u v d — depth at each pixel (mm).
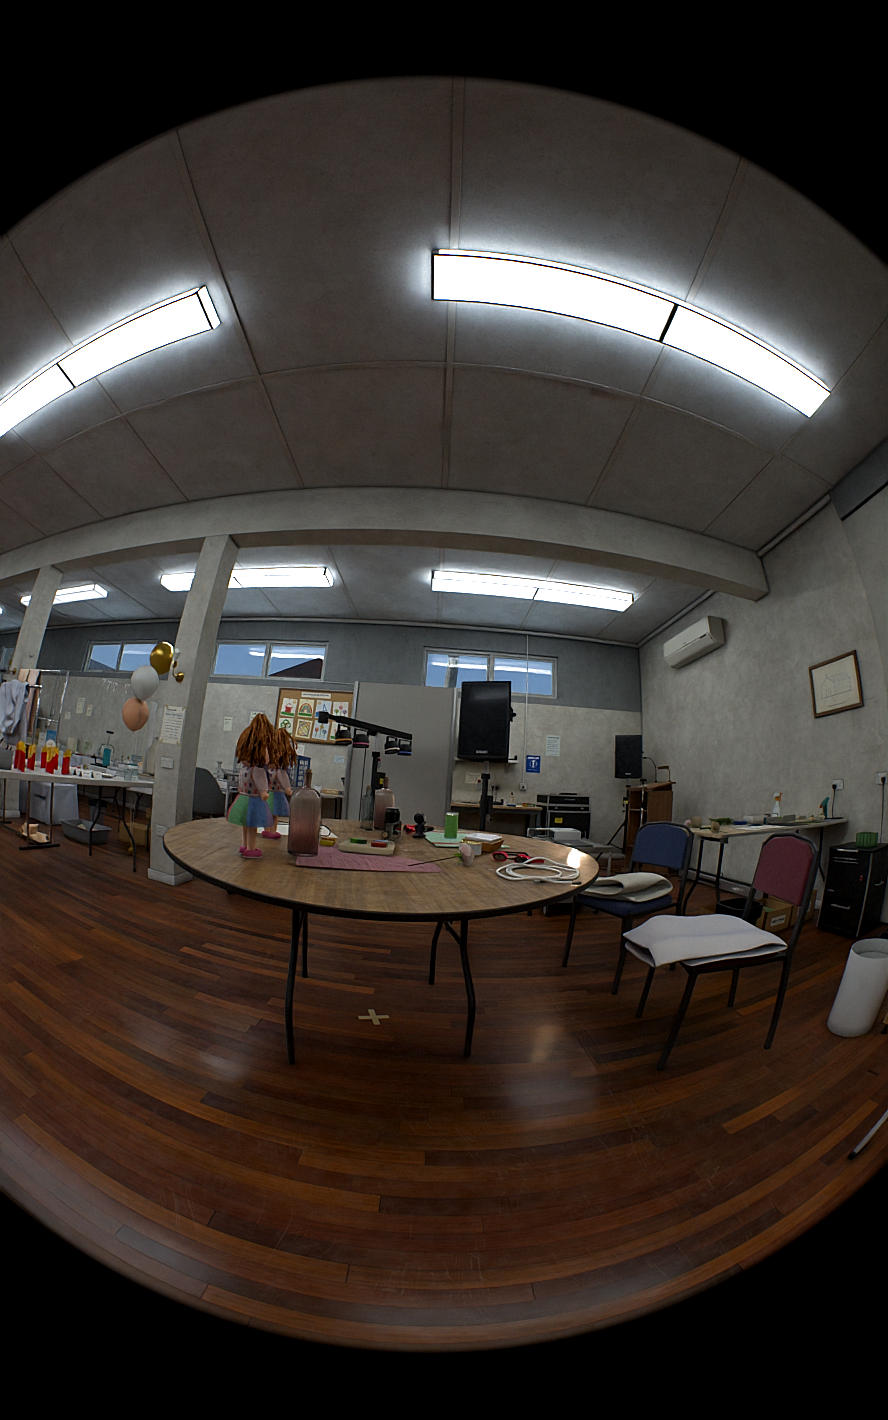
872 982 522
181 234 572
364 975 1658
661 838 1890
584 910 2840
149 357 1375
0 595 4236
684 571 2901
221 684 5757
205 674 2894
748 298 707
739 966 854
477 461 2610
